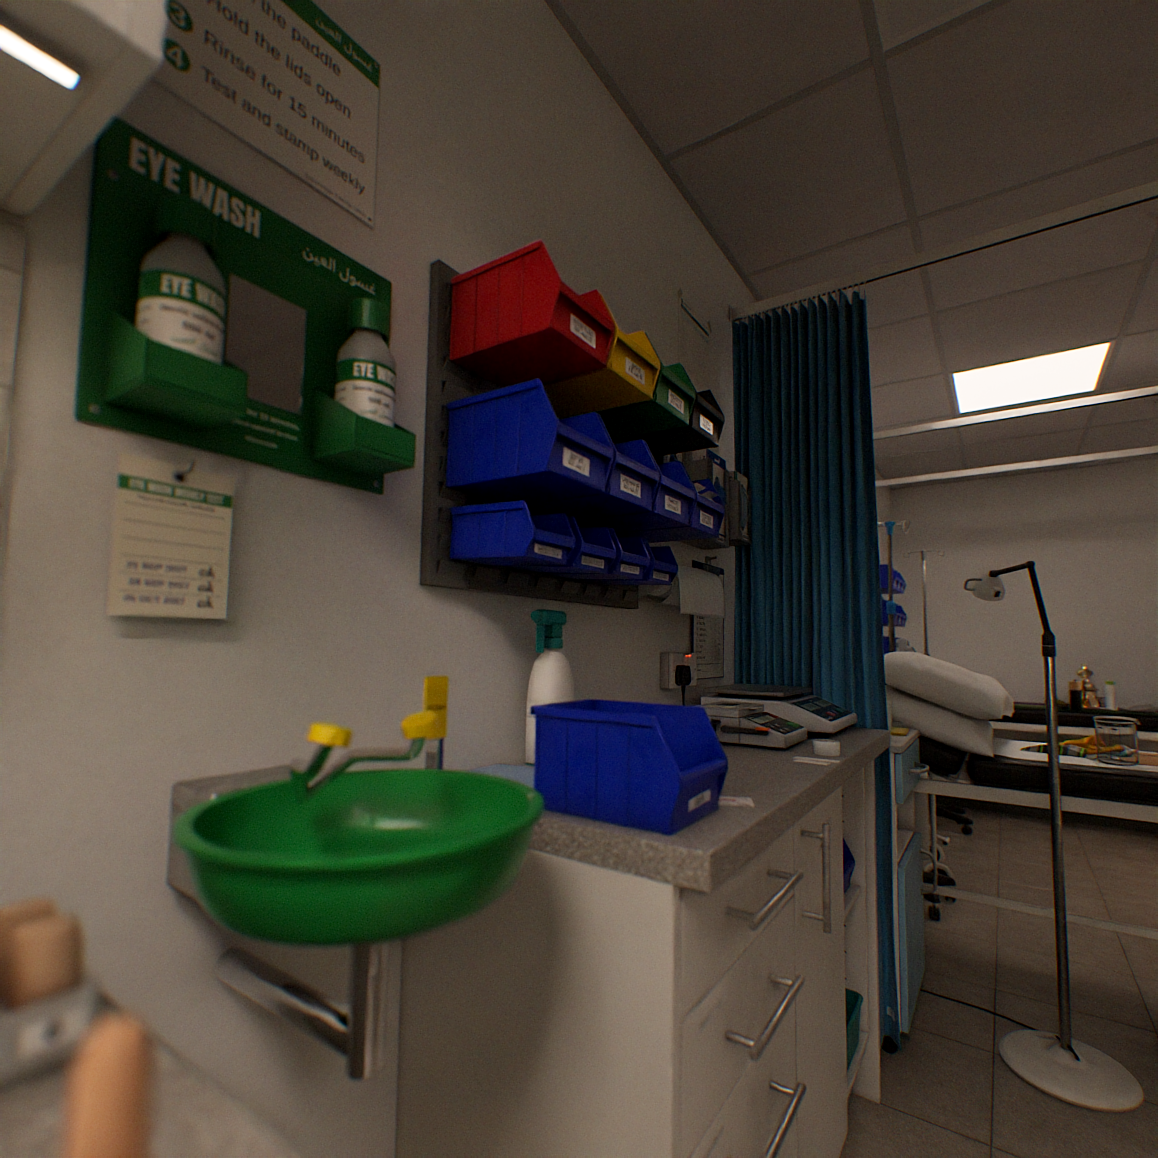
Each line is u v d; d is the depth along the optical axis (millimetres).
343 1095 772
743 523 1758
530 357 905
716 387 1881
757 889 843
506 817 625
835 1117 1156
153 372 541
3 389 521
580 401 1066
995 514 4434
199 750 647
